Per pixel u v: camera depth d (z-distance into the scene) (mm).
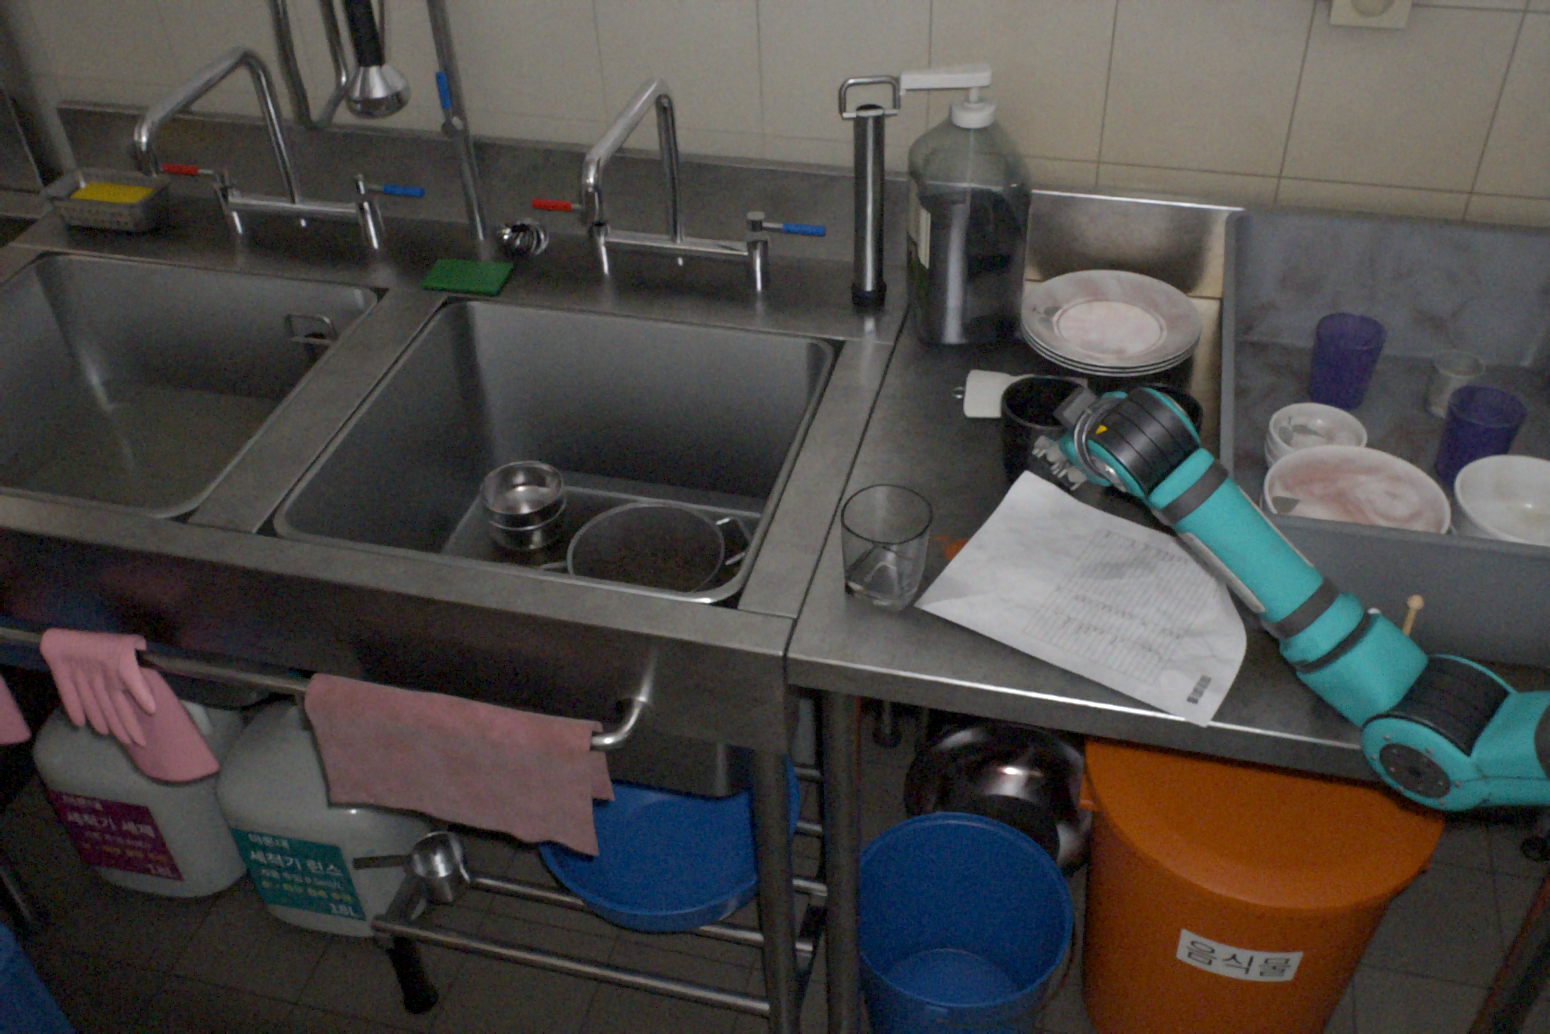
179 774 1598
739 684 1336
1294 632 1086
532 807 1439
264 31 1843
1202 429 1524
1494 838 2140
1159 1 1538
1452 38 1487
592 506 1902
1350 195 1619
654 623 1331
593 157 1464
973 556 1383
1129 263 1715
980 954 2012
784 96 1717
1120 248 1706
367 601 1398
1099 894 1753
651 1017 1967
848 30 1646
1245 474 1459
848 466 1498
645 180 1813
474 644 1398
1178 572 1356
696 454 1836
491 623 1371
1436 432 1500
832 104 1708
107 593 1499
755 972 2014
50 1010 1842
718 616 1335
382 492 1672
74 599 1521
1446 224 1592
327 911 2031
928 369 1627
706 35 1694
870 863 1861
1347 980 1720
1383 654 1069
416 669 1447
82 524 1472
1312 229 1559
